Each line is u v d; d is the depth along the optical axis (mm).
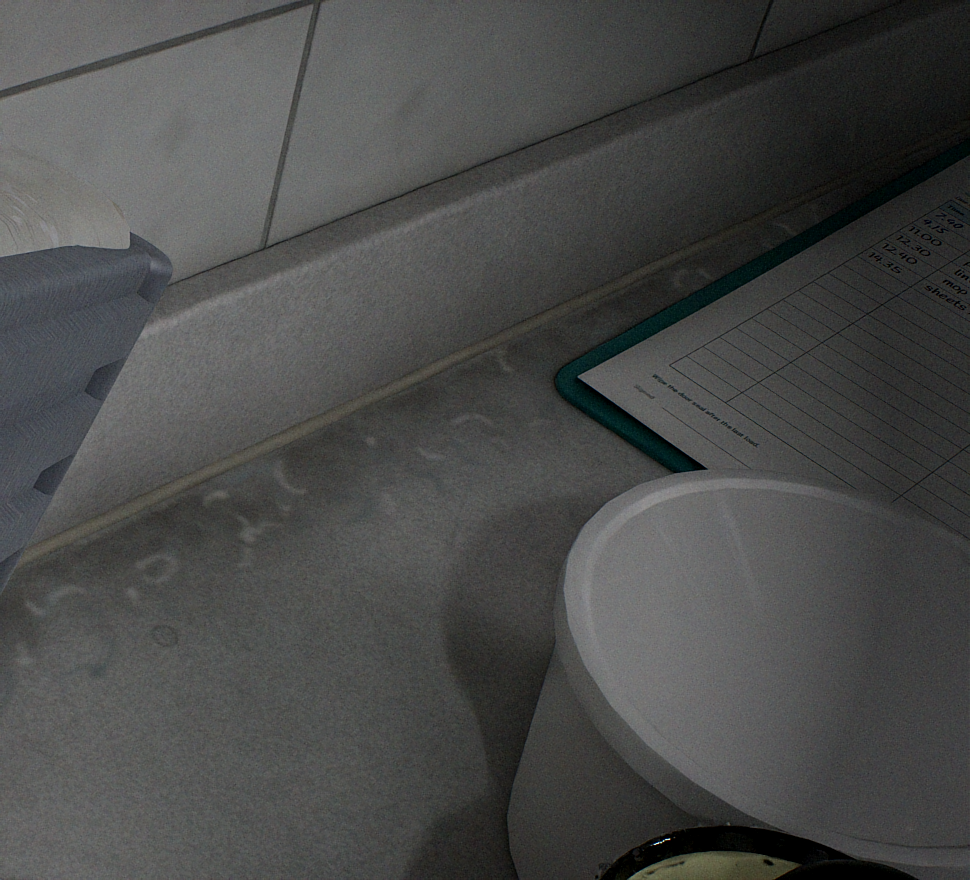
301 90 609
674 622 517
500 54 668
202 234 617
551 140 714
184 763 572
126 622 610
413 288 686
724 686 502
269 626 618
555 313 758
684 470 697
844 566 542
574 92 712
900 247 822
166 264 87
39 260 72
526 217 708
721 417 719
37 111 539
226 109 590
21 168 80
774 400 732
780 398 734
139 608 616
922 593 538
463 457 690
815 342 763
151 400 623
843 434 723
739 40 769
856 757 490
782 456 708
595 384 721
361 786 575
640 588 525
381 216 663
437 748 590
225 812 561
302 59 602
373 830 564
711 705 496
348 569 641
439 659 617
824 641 519
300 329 655
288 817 563
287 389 670
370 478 676
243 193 619
